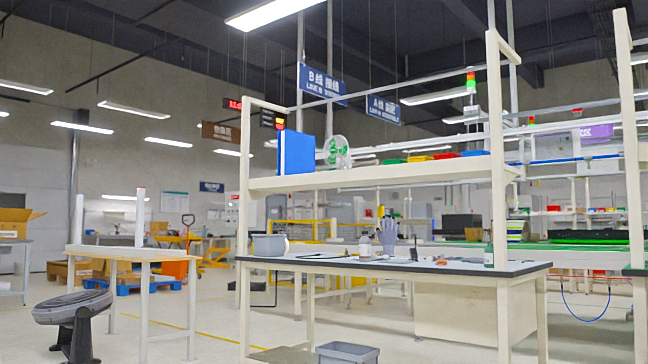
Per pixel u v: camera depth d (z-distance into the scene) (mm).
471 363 3138
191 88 12665
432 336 2042
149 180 11495
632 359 3153
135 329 4159
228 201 5541
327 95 5316
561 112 12083
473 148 13569
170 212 11903
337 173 2301
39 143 9507
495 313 1875
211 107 13175
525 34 9749
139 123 11368
